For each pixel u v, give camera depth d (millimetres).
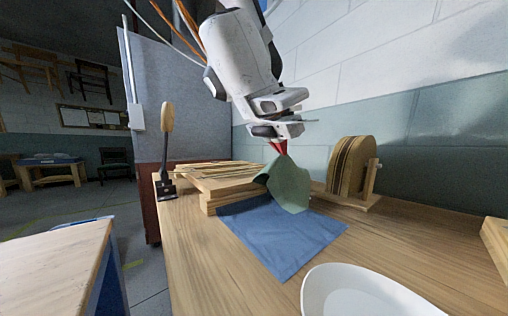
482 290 148
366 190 355
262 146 896
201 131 1028
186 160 1001
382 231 250
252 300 137
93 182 2666
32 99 2198
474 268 175
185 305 132
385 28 408
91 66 2438
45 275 136
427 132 365
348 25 477
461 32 314
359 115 477
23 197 1898
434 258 190
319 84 573
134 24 1568
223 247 207
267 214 305
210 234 236
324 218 291
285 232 242
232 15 166
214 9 1236
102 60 2476
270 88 215
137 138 817
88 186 2415
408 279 160
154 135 861
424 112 366
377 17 419
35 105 2223
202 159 1069
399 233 245
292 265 176
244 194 343
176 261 181
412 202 382
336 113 533
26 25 1755
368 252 200
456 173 336
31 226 1242
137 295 685
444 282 157
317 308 123
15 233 1143
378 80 430
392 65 404
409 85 382
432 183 366
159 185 460
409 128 389
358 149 314
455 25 319
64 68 2327
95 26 1759
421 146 375
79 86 2453
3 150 2124
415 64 370
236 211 316
